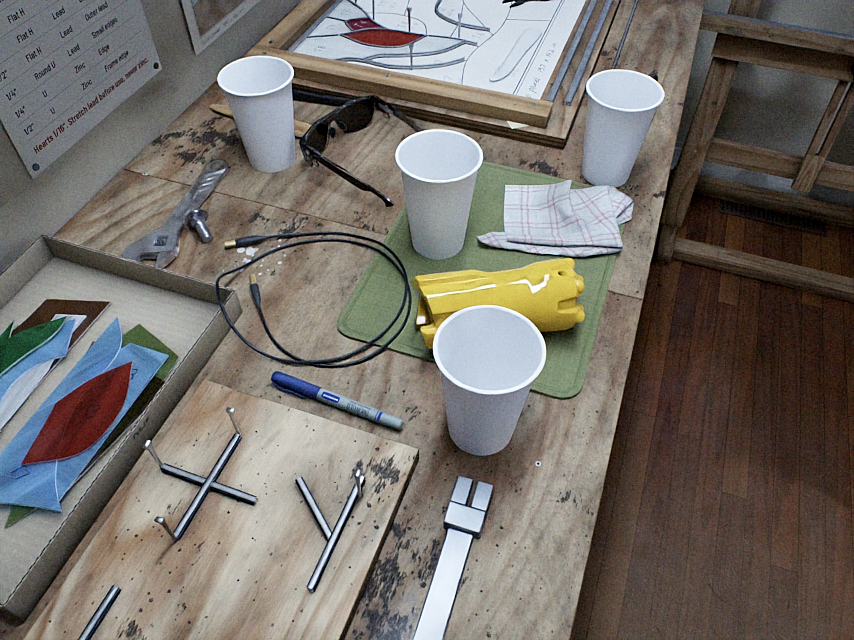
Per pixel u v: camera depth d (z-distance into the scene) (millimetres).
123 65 837
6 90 691
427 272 761
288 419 619
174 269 768
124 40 827
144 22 851
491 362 616
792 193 2222
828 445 1624
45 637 496
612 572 1427
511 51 1035
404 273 752
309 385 651
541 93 971
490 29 1093
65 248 753
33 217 774
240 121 822
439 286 655
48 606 510
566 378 668
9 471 586
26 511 572
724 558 1446
